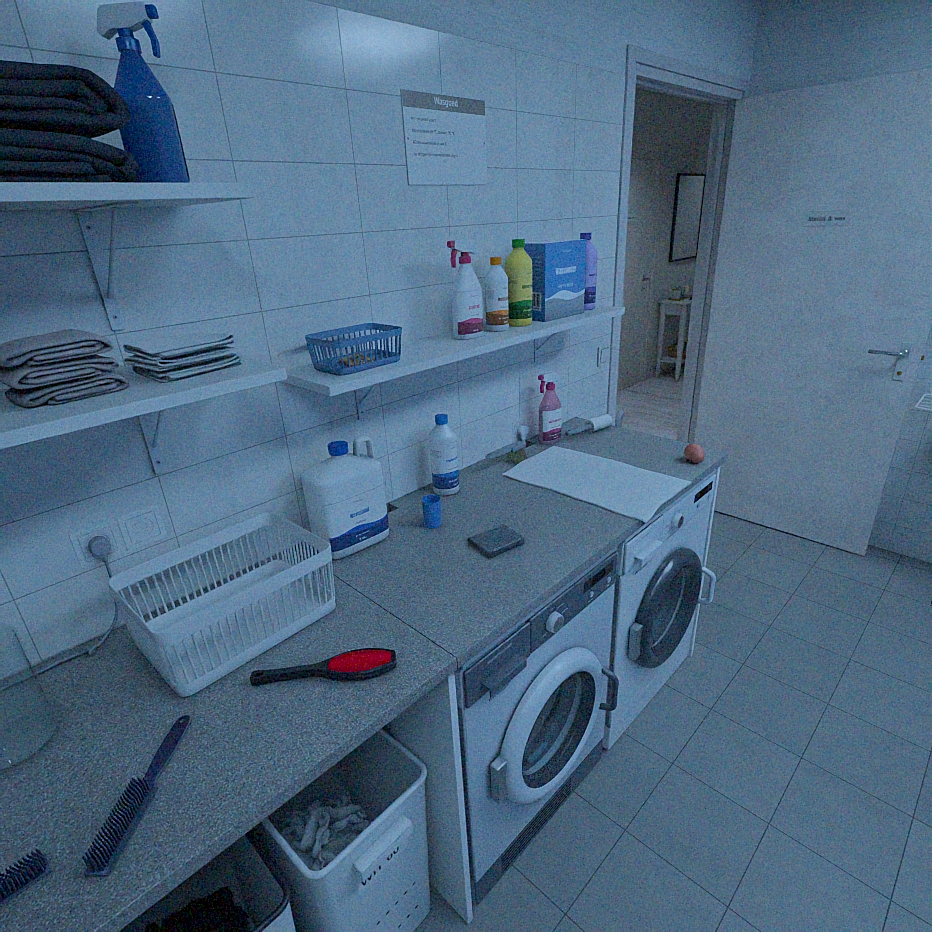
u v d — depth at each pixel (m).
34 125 0.757
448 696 1.144
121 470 1.150
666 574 1.762
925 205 2.282
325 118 1.265
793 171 2.552
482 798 1.354
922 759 1.834
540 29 1.663
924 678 2.139
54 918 0.706
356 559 1.423
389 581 1.330
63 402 0.871
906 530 2.831
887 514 2.867
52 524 1.088
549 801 1.652
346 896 1.182
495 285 1.604
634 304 5.434
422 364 1.364
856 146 2.371
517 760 1.336
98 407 0.846
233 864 1.413
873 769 1.810
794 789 1.761
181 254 1.128
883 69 2.353
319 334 1.342
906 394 2.528
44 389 0.857
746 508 3.219
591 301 1.928
